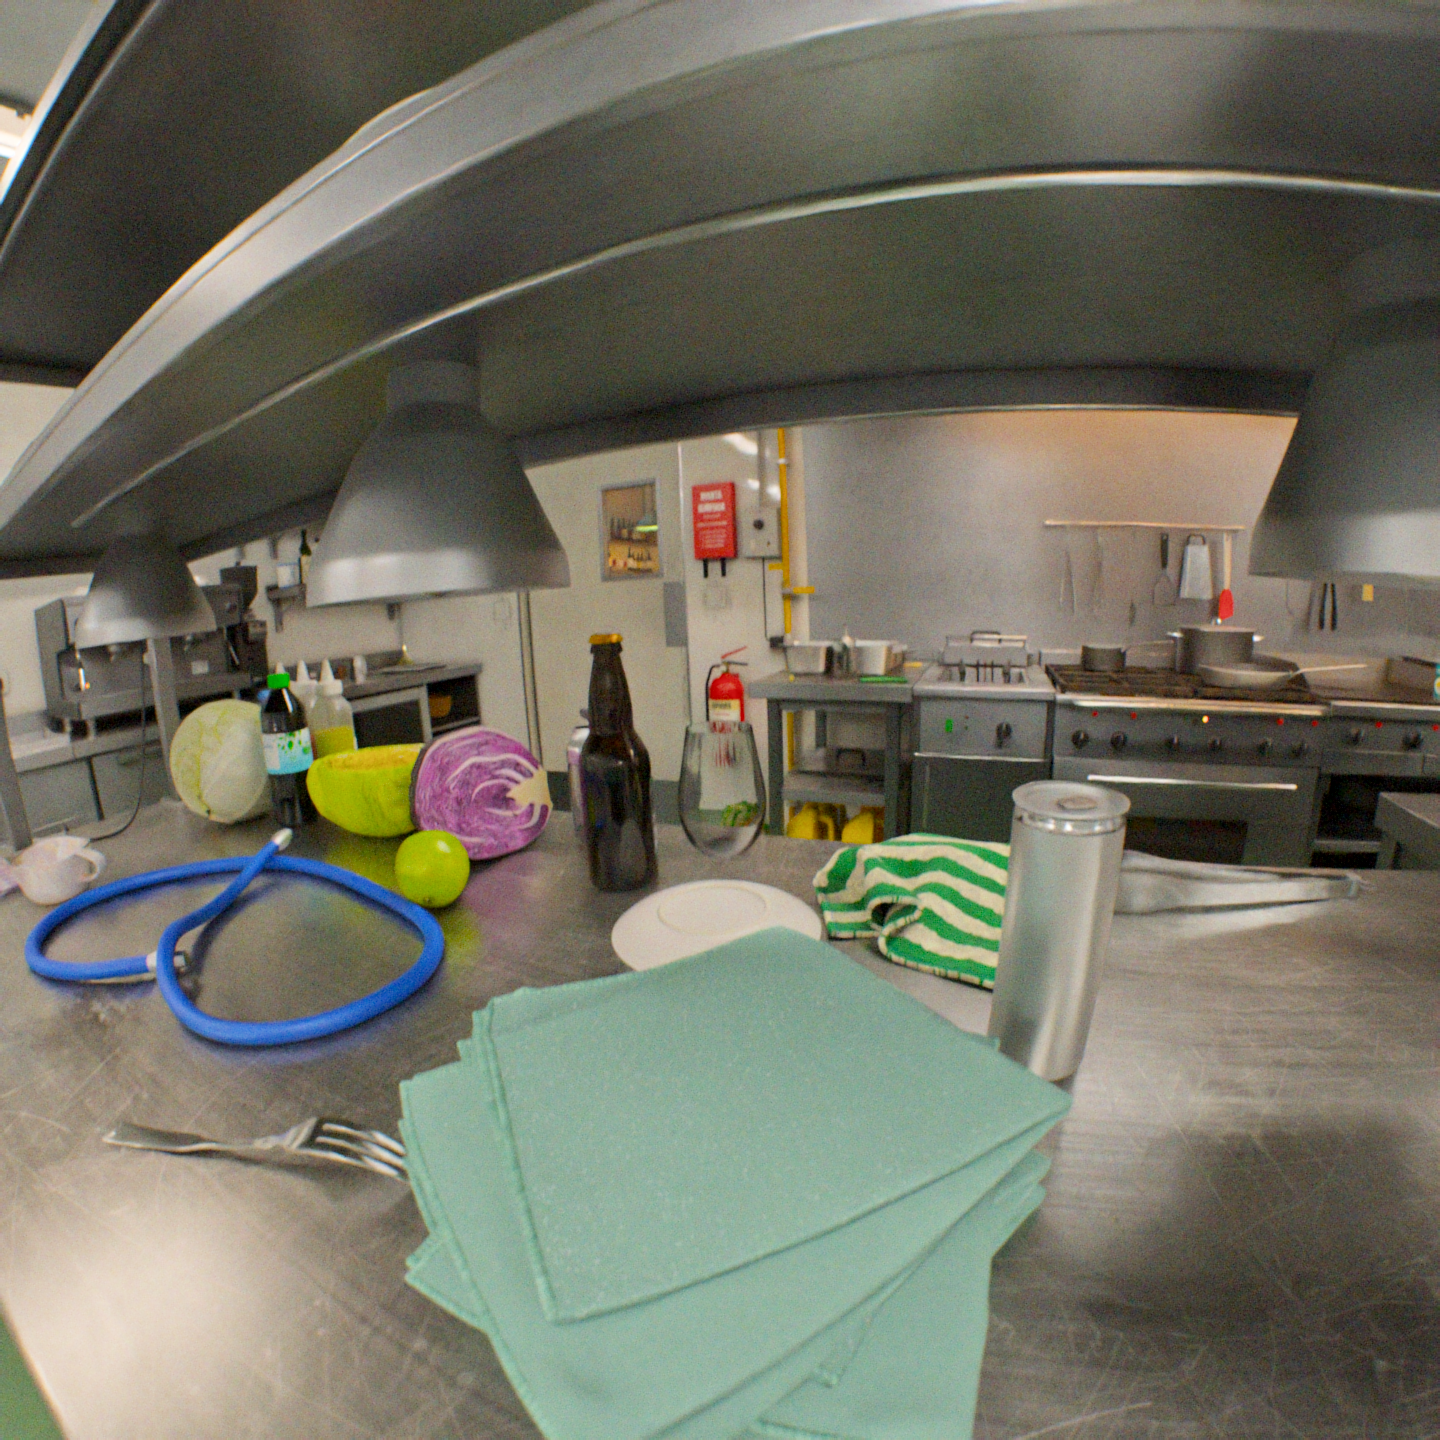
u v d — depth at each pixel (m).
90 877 0.518
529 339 0.322
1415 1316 0.123
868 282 0.271
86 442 0.257
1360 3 0.055
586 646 3.128
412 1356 0.166
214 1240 0.196
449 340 0.307
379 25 0.286
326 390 0.345
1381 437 0.160
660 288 0.275
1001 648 2.181
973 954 0.435
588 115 0.121
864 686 1.887
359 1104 0.301
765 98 0.144
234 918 0.507
